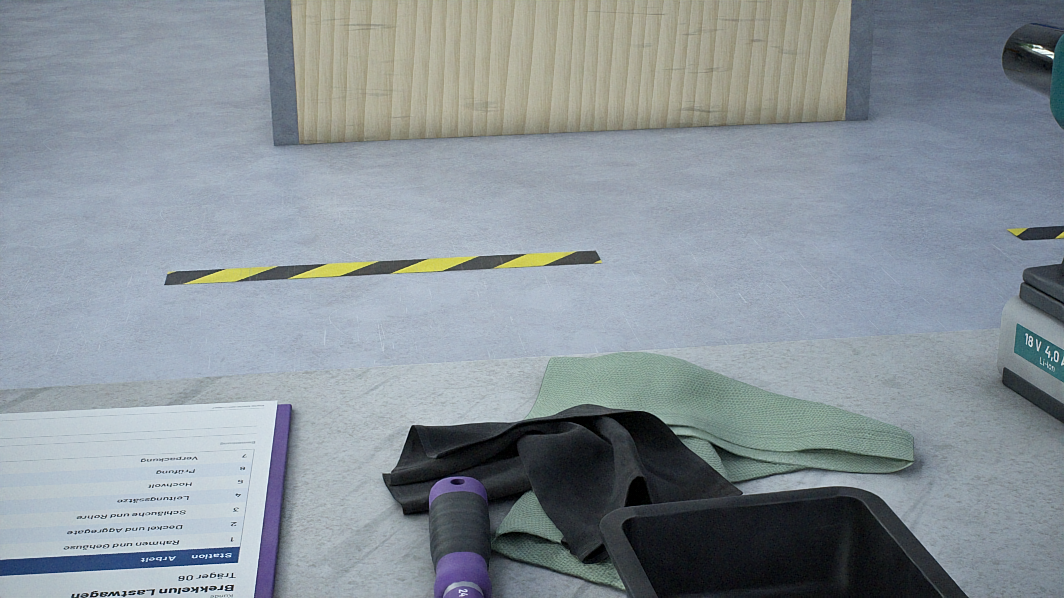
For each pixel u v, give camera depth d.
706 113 2.604
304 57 2.482
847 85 2.620
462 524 0.797
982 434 0.949
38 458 0.920
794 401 0.963
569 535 0.814
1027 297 0.992
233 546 0.819
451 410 0.991
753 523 0.762
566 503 0.844
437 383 1.033
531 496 0.860
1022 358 0.996
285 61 2.479
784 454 0.919
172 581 0.785
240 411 0.981
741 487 0.887
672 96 2.586
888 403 0.995
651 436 0.921
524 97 2.553
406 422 0.975
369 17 2.475
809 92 2.616
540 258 1.970
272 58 2.475
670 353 1.078
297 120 2.513
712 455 0.898
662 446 0.916
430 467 0.891
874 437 0.919
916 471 0.903
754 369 1.049
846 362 1.059
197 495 0.874
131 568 0.798
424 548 0.825
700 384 0.985
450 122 2.549
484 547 0.785
